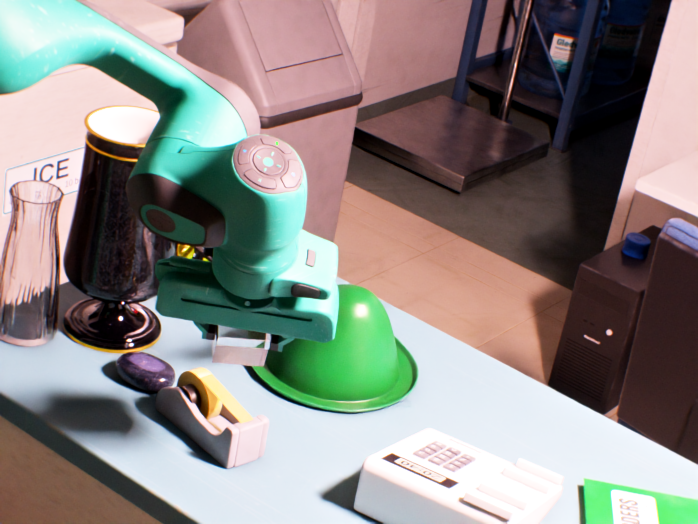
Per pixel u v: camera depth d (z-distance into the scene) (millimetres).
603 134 5562
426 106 5288
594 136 5530
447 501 1766
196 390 1904
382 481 1797
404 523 1804
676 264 2723
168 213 1548
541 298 4380
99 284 1991
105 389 1971
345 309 2000
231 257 1601
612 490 1938
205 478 1843
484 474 1869
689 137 3952
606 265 3790
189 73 1602
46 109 3235
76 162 3376
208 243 1571
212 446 1874
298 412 1999
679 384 2800
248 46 3533
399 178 4932
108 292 1995
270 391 2031
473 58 5490
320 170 3784
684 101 3931
